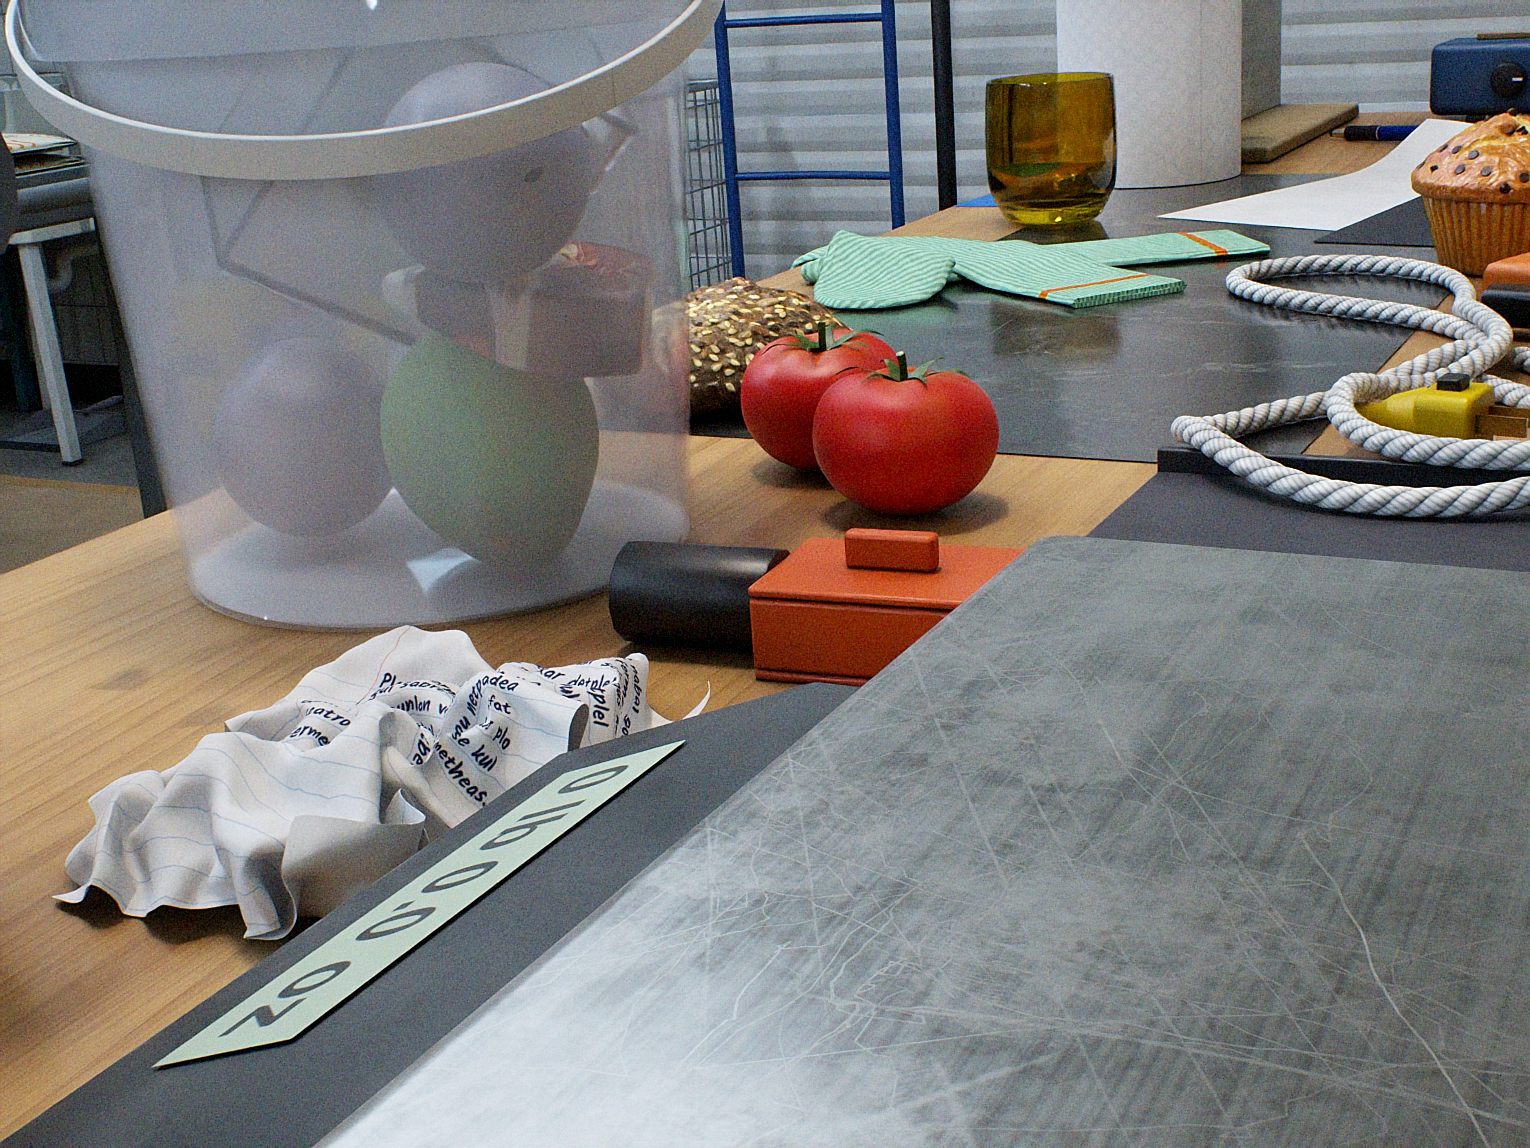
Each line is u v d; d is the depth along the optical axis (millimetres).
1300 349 823
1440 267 933
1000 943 239
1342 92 3576
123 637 567
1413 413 639
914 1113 206
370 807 386
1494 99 1539
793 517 639
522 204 525
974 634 342
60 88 4488
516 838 340
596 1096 213
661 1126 207
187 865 389
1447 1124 198
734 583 507
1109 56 1309
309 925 389
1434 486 593
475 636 548
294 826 372
